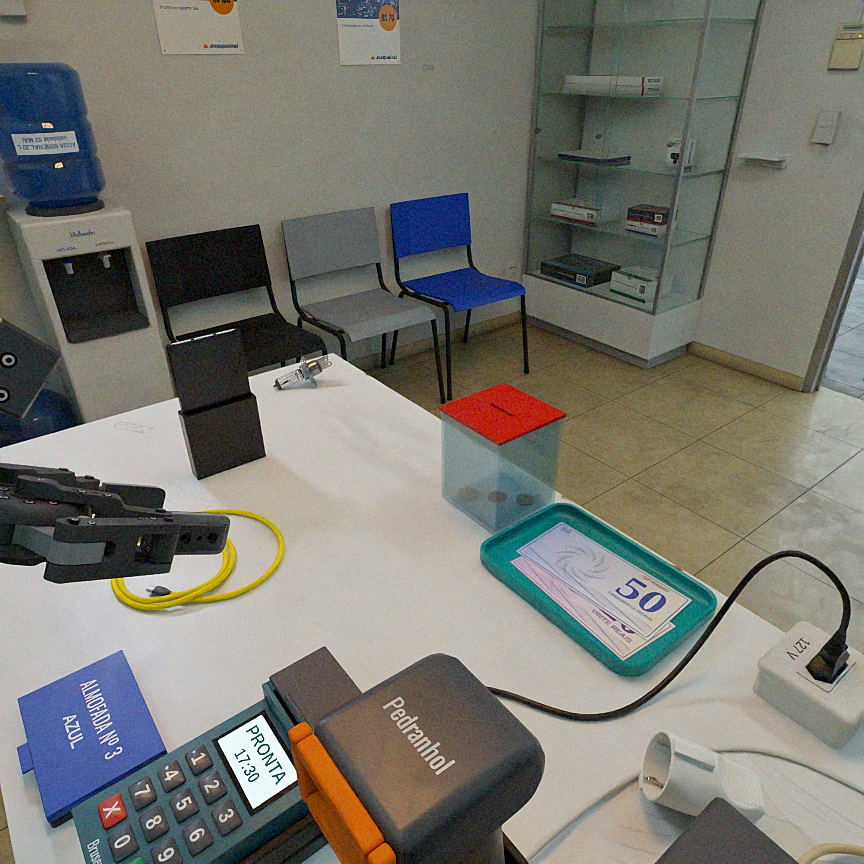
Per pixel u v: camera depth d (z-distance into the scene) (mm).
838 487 2346
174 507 702
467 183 3200
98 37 2064
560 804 420
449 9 2768
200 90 2304
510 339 3601
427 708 257
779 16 2601
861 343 3510
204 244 2479
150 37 2149
